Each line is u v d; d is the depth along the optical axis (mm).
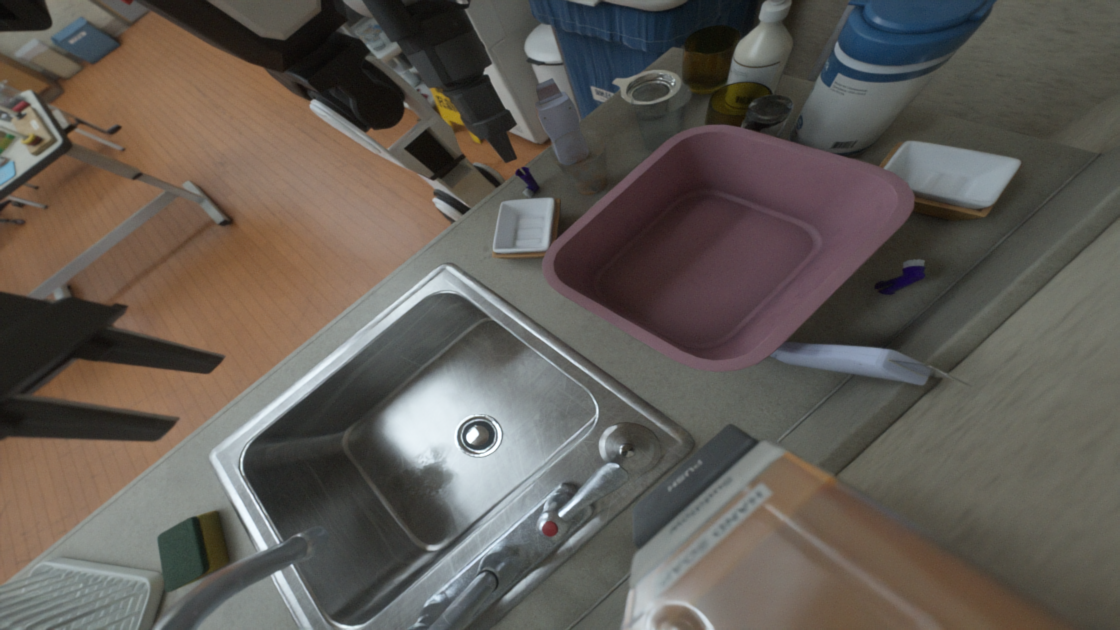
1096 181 361
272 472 565
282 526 501
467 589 334
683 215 512
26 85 3438
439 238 609
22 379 164
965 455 214
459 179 882
